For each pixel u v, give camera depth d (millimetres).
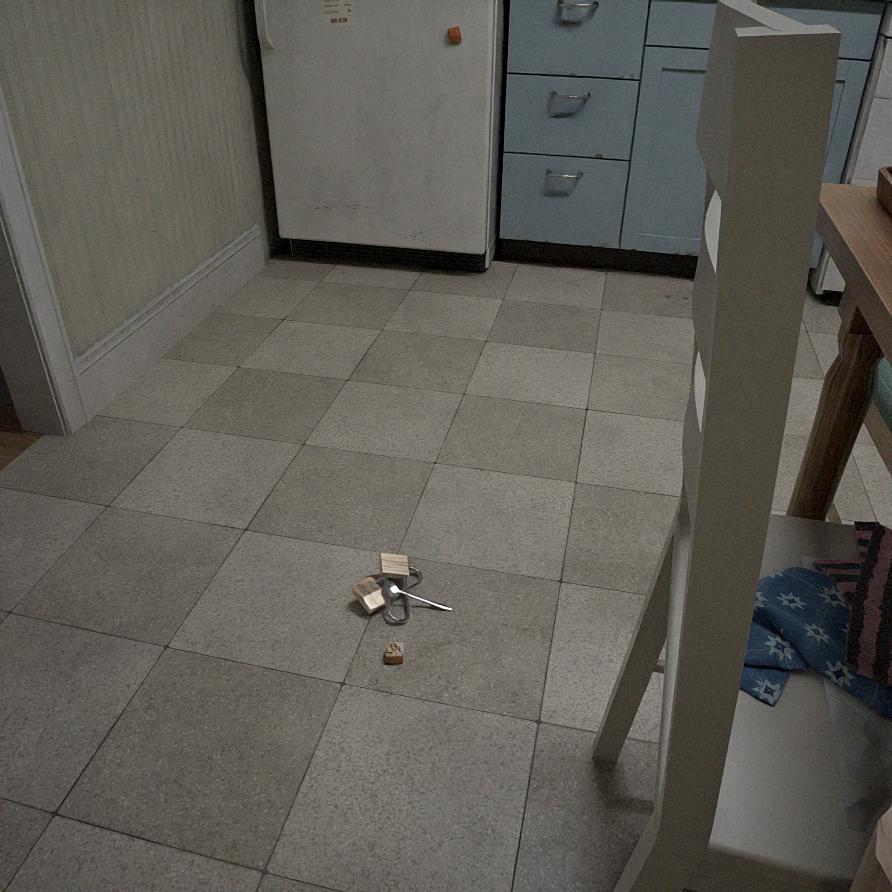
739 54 265
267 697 1167
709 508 370
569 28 2196
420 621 1300
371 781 1052
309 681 1194
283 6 2191
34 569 1392
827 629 665
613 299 2432
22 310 1586
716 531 376
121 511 1536
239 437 1762
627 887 585
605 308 2374
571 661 1230
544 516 1535
